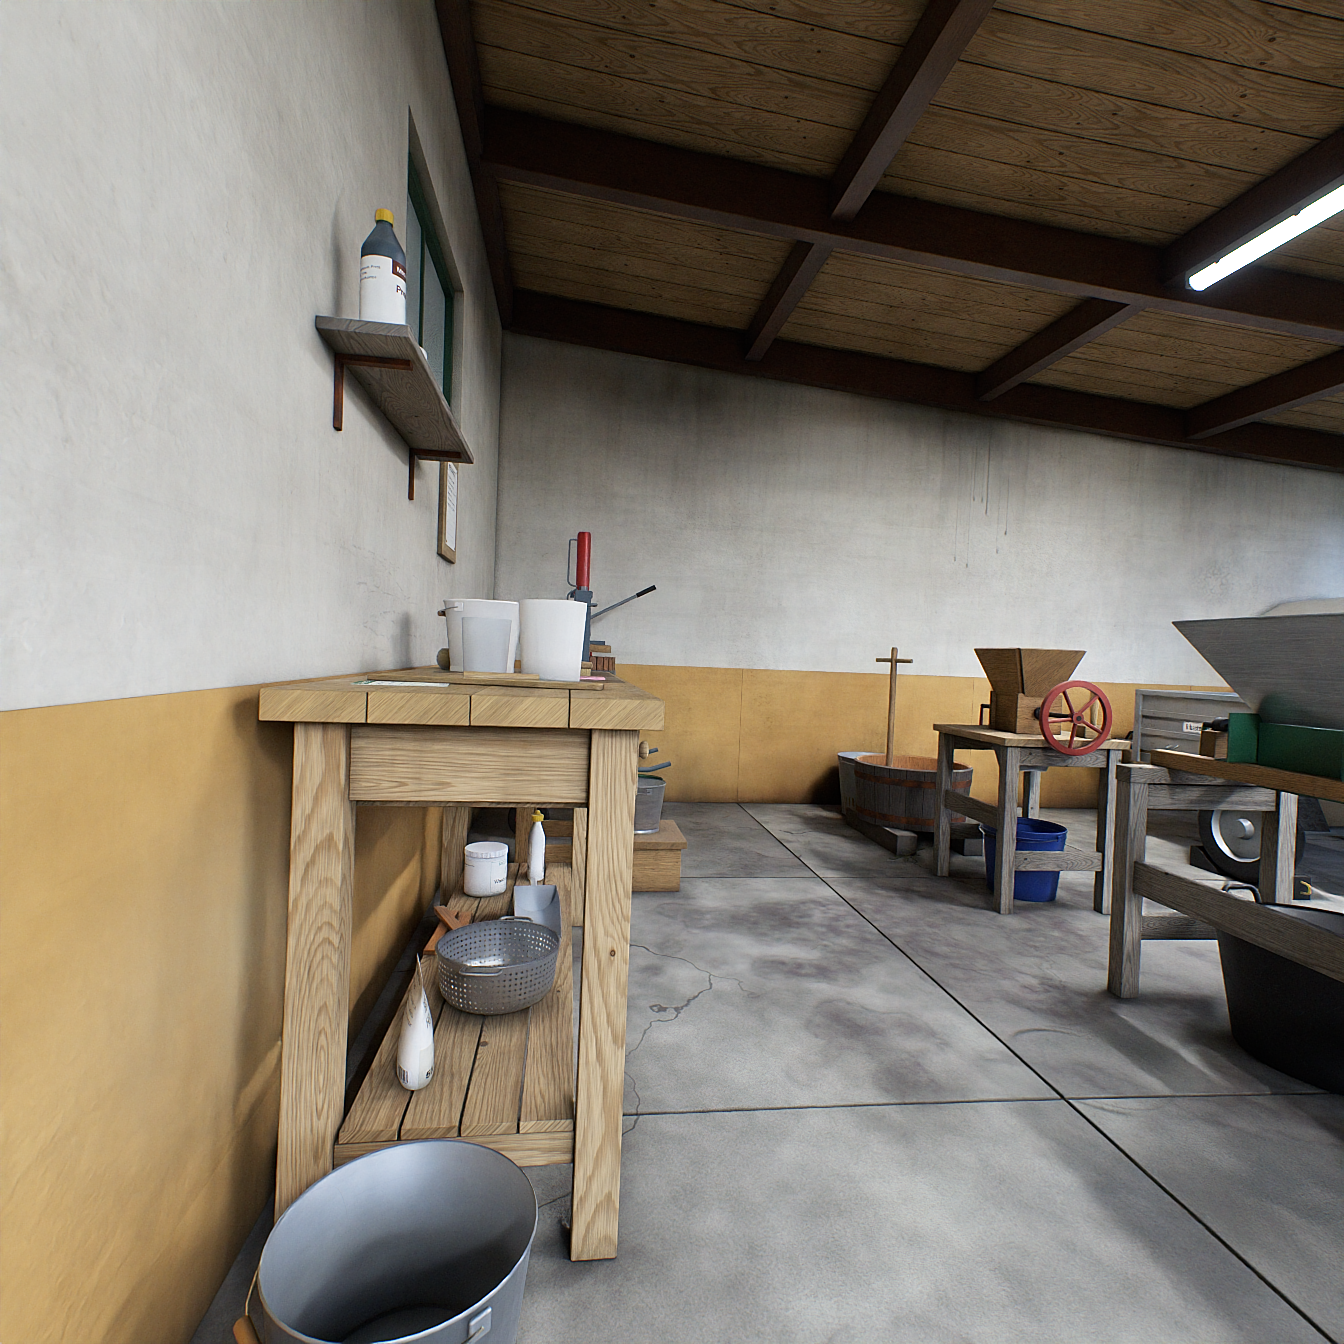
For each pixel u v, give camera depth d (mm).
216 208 946
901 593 4814
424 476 2279
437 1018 1449
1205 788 2160
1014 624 4925
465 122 2720
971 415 4844
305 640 1301
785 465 4688
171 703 868
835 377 4604
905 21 2335
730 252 3689
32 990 665
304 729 1063
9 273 612
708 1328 1038
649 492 4577
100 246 724
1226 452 5021
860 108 2693
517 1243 934
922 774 3629
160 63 820
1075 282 3236
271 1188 1250
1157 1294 1135
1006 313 3966
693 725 4650
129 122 766
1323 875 3587
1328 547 5216
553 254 3908
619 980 1134
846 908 2780
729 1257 1157
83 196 699
